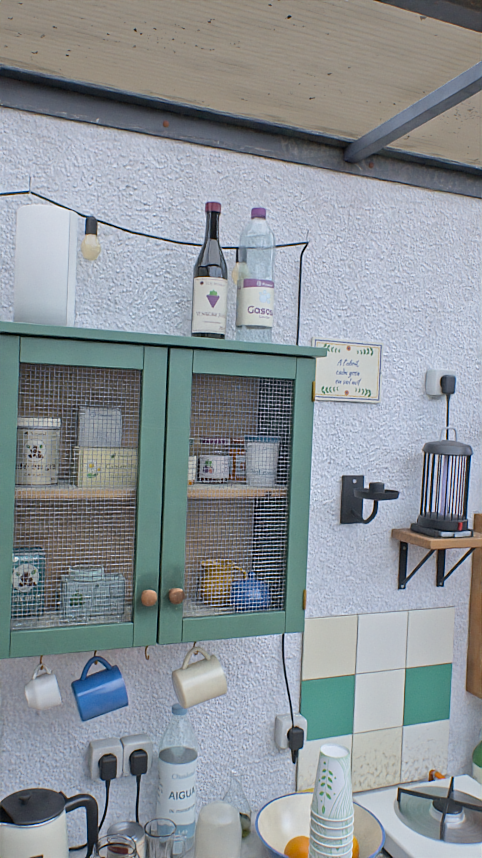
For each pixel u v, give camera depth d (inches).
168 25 47.94
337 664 69.16
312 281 67.06
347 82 55.05
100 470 53.09
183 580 52.90
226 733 65.38
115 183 59.68
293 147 65.42
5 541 47.94
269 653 66.82
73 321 53.13
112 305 59.96
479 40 48.22
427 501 73.04
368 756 70.92
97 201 59.19
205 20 47.14
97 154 59.03
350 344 68.49
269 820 61.01
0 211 56.34
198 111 60.66
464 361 74.22
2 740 57.82
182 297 62.28
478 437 75.23
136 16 47.00
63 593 49.88
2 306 56.65
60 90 57.37
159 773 60.26
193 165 62.25
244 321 59.02
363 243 69.01
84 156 58.65
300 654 68.05
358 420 69.57
